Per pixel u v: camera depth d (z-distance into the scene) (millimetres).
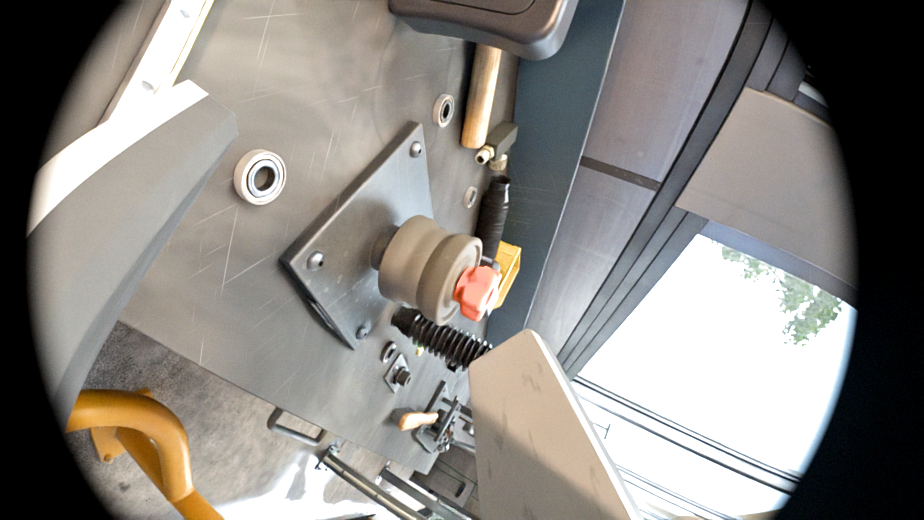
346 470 2724
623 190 744
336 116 238
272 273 245
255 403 1727
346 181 276
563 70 471
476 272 300
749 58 442
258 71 175
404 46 268
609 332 1186
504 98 504
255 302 241
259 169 202
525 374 81
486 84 370
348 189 275
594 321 1165
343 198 270
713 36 452
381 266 303
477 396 87
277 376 296
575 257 987
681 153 613
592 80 460
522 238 795
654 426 1626
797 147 480
